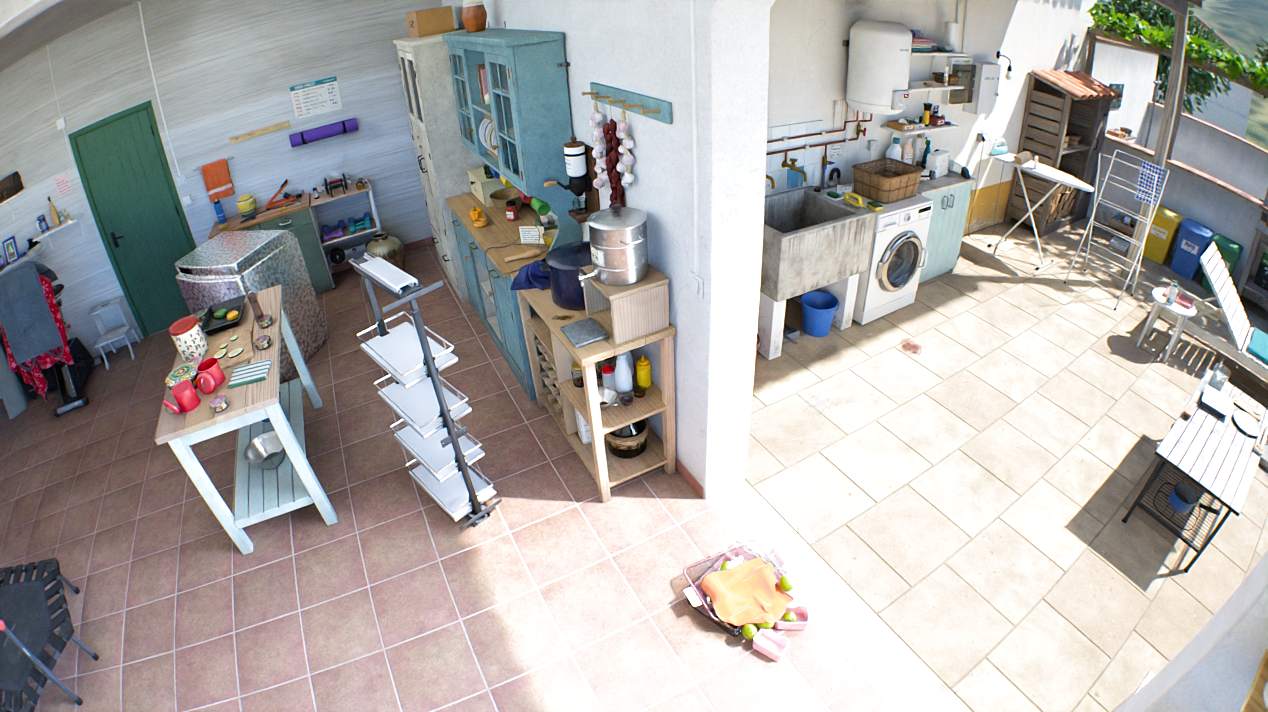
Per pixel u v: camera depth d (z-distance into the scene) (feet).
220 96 13.157
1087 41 16.538
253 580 7.961
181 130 12.963
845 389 11.408
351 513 9.234
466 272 14.290
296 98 14.329
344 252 16.678
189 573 7.941
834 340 12.856
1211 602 6.085
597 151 8.378
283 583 7.962
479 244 11.180
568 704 6.540
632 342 7.987
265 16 12.780
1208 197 14.138
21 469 9.681
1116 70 18.665
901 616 7.210
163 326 15.018
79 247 12.509
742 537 8.628
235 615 7.375
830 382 11.623
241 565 8.189
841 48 11.591
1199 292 13.991
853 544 8.332
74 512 8.783
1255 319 12.518
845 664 6.732
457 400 8.357
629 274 7.653
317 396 11.546
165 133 12.735
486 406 11.542
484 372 12.505
